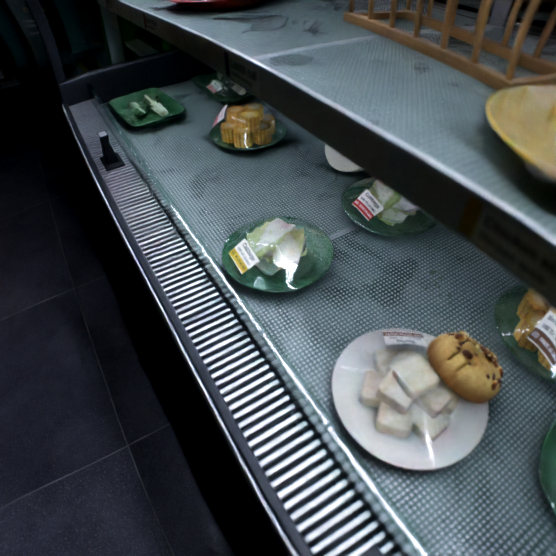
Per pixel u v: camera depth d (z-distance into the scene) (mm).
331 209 781
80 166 1071
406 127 318
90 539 778
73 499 836
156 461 904
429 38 514
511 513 401
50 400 1009
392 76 400
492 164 279
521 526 390
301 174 871
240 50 468
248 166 898
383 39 499
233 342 541
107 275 1324
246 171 883
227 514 825
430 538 391
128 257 810
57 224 1525
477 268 661
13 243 1456
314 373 530
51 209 1597
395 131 313
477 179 265
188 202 806
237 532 800
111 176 833
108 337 1148
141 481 872
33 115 2331
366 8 647
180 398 1012
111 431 953
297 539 363
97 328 1171
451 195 261
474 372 426
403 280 645
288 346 560
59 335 1155
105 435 946
